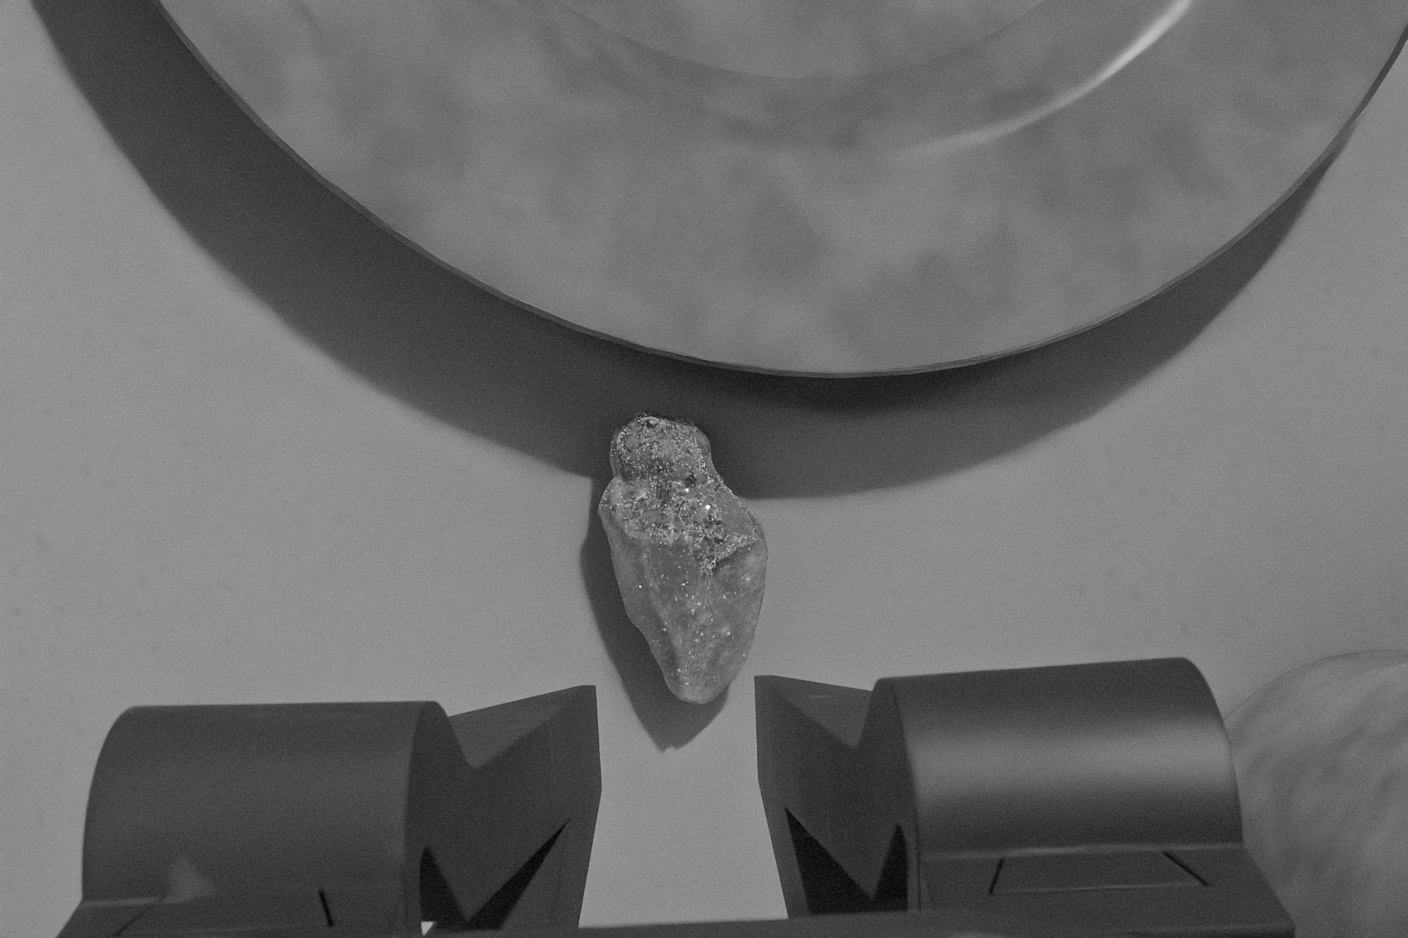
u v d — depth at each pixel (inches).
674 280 11.87
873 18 12.78
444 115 11.58
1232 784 5.48
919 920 3.94
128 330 11.70
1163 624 13.38
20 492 11.51
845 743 6.45
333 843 5.49
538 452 12.31
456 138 11.58
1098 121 12.70
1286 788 12.11
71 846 11.51
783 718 7.70
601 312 11.72
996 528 13.09
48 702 11.51
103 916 5.37
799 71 12.62
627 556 12.01
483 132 11.64
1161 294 13.46
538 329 12.34
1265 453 13.62
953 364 12.23
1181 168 12.79
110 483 11.64
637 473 12.02
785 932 3.92
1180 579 13.42
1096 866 5.37
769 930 3.93
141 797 5.54
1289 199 13.75
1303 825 11.78
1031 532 13.15
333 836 5.49
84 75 11.69
